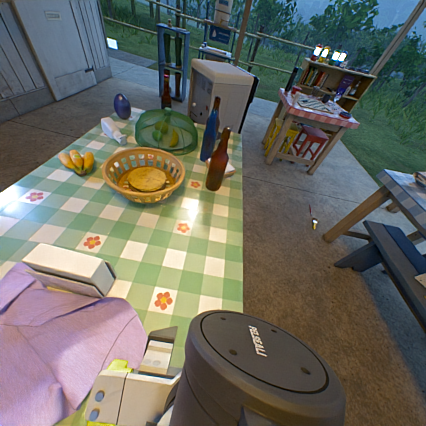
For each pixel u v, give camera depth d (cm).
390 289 153.0
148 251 54.2
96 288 39.6
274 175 236.8
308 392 5.1
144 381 13.8
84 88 294.1
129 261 51.1
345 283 148.2
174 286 49.0
